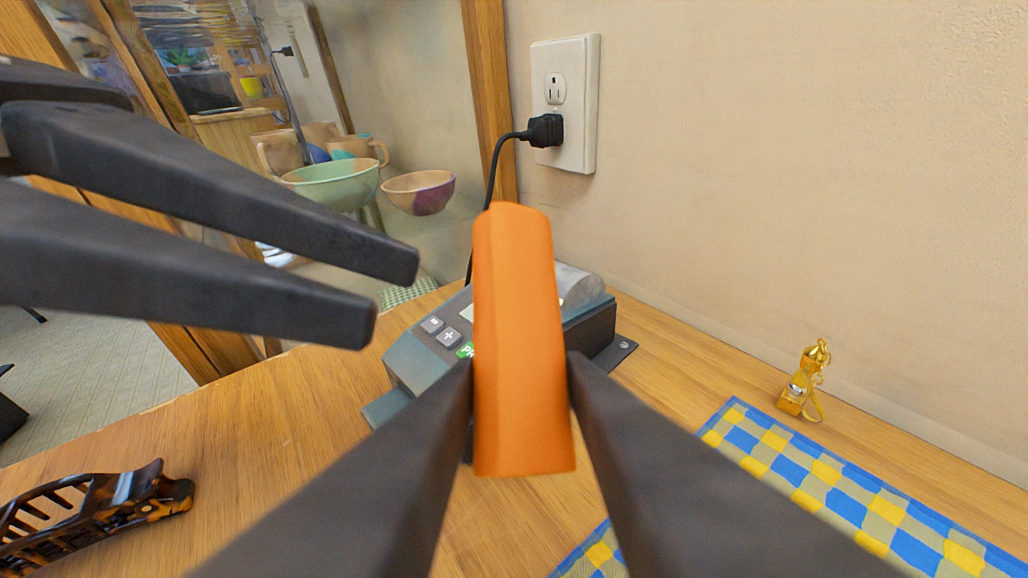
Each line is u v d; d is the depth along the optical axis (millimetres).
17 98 100
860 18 194
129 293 65
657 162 324
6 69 100
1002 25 161
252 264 72
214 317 71
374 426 253
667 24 273
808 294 266
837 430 240
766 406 260
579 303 293
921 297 217
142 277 65
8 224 58
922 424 241
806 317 273
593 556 191
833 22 203
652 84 300
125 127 105
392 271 108
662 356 312
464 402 79
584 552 193
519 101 443
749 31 235
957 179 189
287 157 741
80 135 96
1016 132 169
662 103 300
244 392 321
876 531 189
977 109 175
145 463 267
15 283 61
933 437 239
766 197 264
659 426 55
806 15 210
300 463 256
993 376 206
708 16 250
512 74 434
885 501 200
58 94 109
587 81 332
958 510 195
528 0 371
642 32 290
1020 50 160
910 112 193
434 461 52
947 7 171
